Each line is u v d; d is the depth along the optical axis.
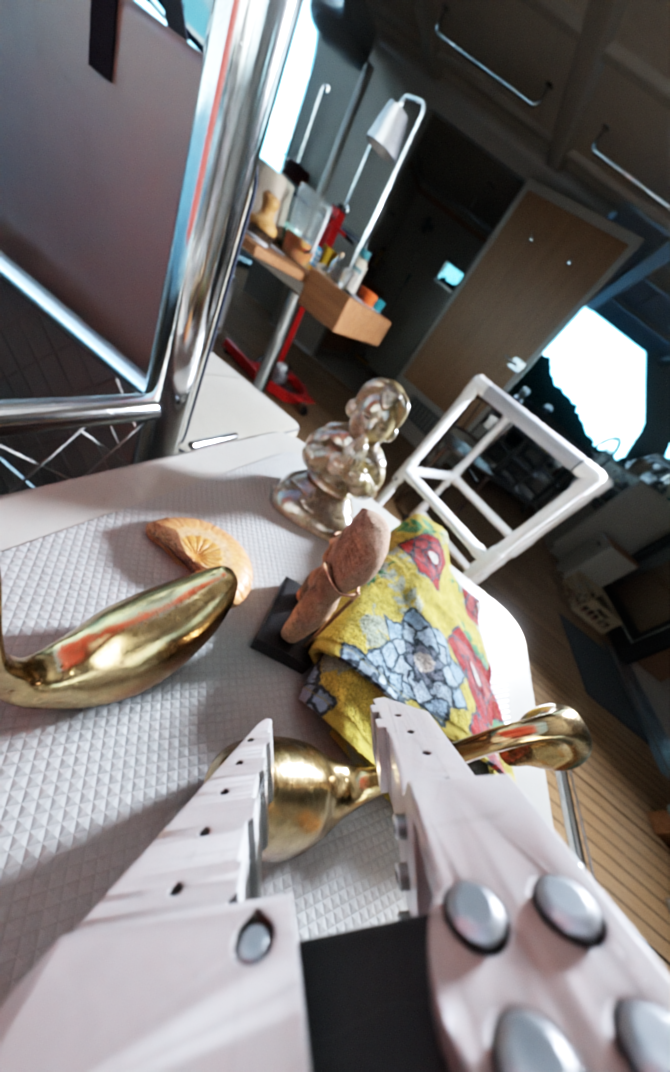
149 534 0.216
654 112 1.525
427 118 2.413
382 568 0.272
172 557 0.217
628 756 1.539
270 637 0.204
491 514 1.594
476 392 1.137
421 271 4.326
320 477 0.317
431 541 0.320
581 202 2.290
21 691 0.117
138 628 0.139
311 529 0.318
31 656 0.125
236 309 3.140
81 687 0.131
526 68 1.783
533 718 0.113
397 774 0.069
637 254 2.483
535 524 1.043
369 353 5.005
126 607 0.144
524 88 1.902
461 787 0.050
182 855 0.052
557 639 1.997
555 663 1.773
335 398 2.917
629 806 1.295
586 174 2.099
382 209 2.738
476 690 0.254
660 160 1.708
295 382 2.429
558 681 1.659
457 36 1.912
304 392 2.308
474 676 0.265
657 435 4.126
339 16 2.460
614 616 2.404
